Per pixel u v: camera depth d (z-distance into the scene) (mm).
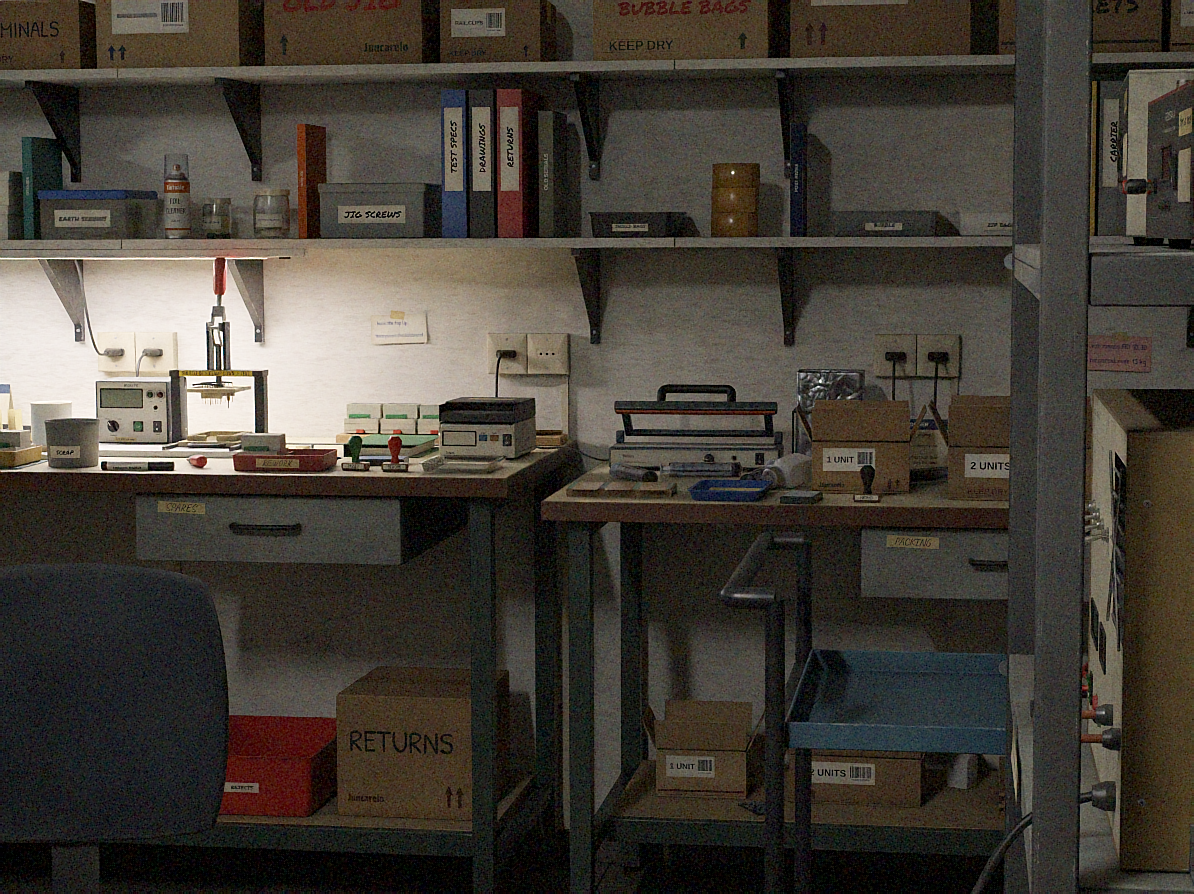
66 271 4820
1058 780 1494
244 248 4567
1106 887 1527
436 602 4863
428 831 4352
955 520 3927
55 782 2922
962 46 4324
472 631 4132
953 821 4253
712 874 4766
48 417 4529
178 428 4557
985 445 4006
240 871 4804
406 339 4814
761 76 4607
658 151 4698
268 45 4535
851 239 4376
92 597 2879
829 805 4374
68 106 4820
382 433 4713
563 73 4495
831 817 4285
